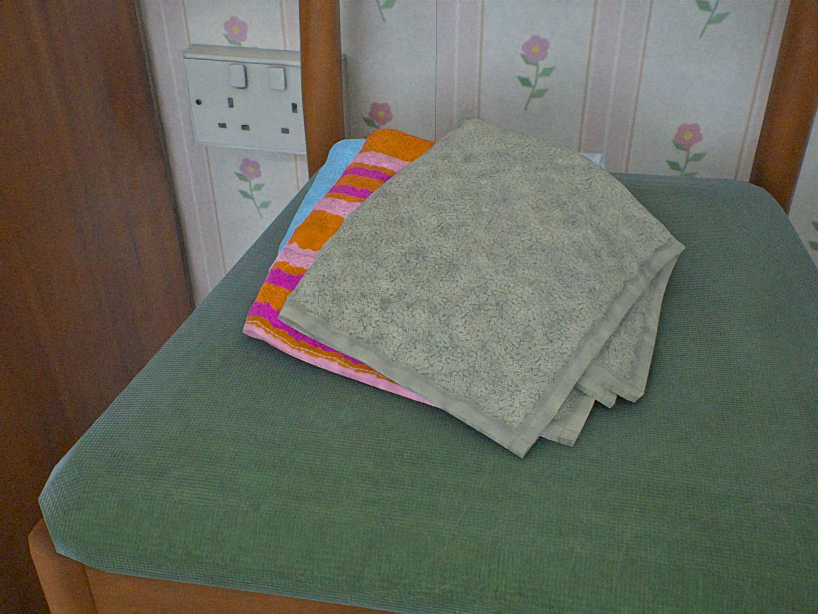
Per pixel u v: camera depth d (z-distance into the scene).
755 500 0.395
